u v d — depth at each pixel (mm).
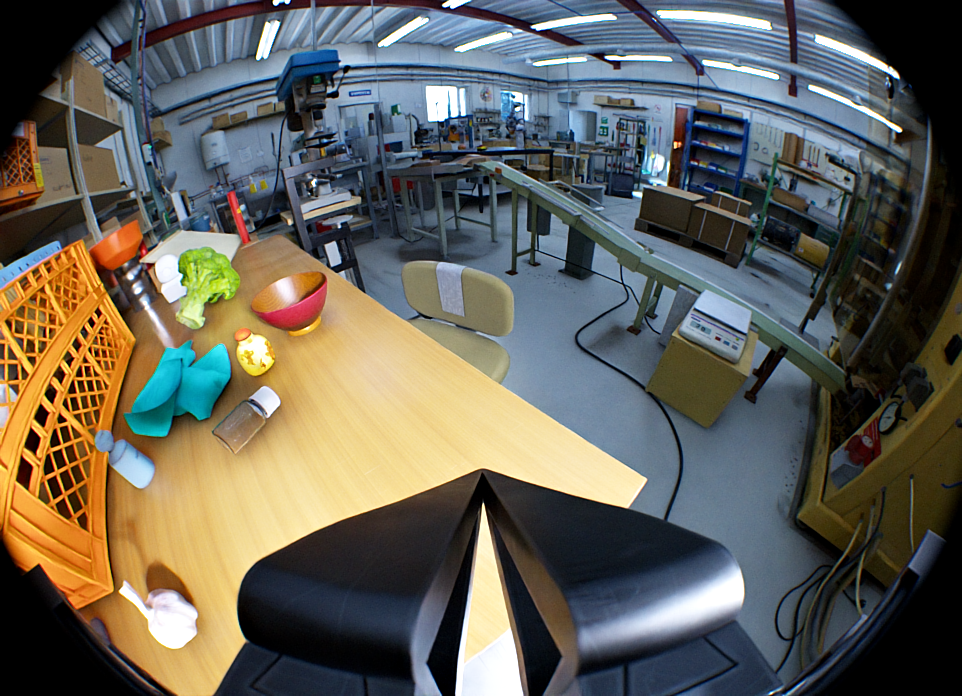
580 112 5991
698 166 3325
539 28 2949
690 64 3427
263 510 198
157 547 139
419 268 847
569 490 216
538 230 1990
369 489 223
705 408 981
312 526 192
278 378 328
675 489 827
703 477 847
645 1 1565
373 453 250
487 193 3389
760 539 595
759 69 2010
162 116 2116
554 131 7327
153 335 440
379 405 294
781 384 1120
